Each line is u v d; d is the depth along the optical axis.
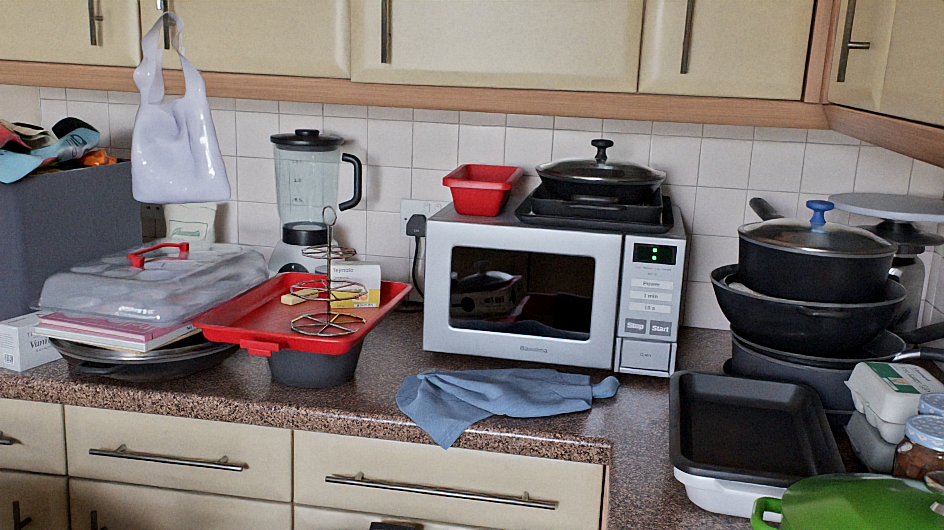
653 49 1.463
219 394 1.405
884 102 1.084
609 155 1.820
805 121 1.467
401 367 1.557
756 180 1.781
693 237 1.828
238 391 1.420
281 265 1.788
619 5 1.454
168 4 1.585
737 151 1.775
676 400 1.221
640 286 1.496
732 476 1.048
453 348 1.586
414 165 1.894
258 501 1.460
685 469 1.062
